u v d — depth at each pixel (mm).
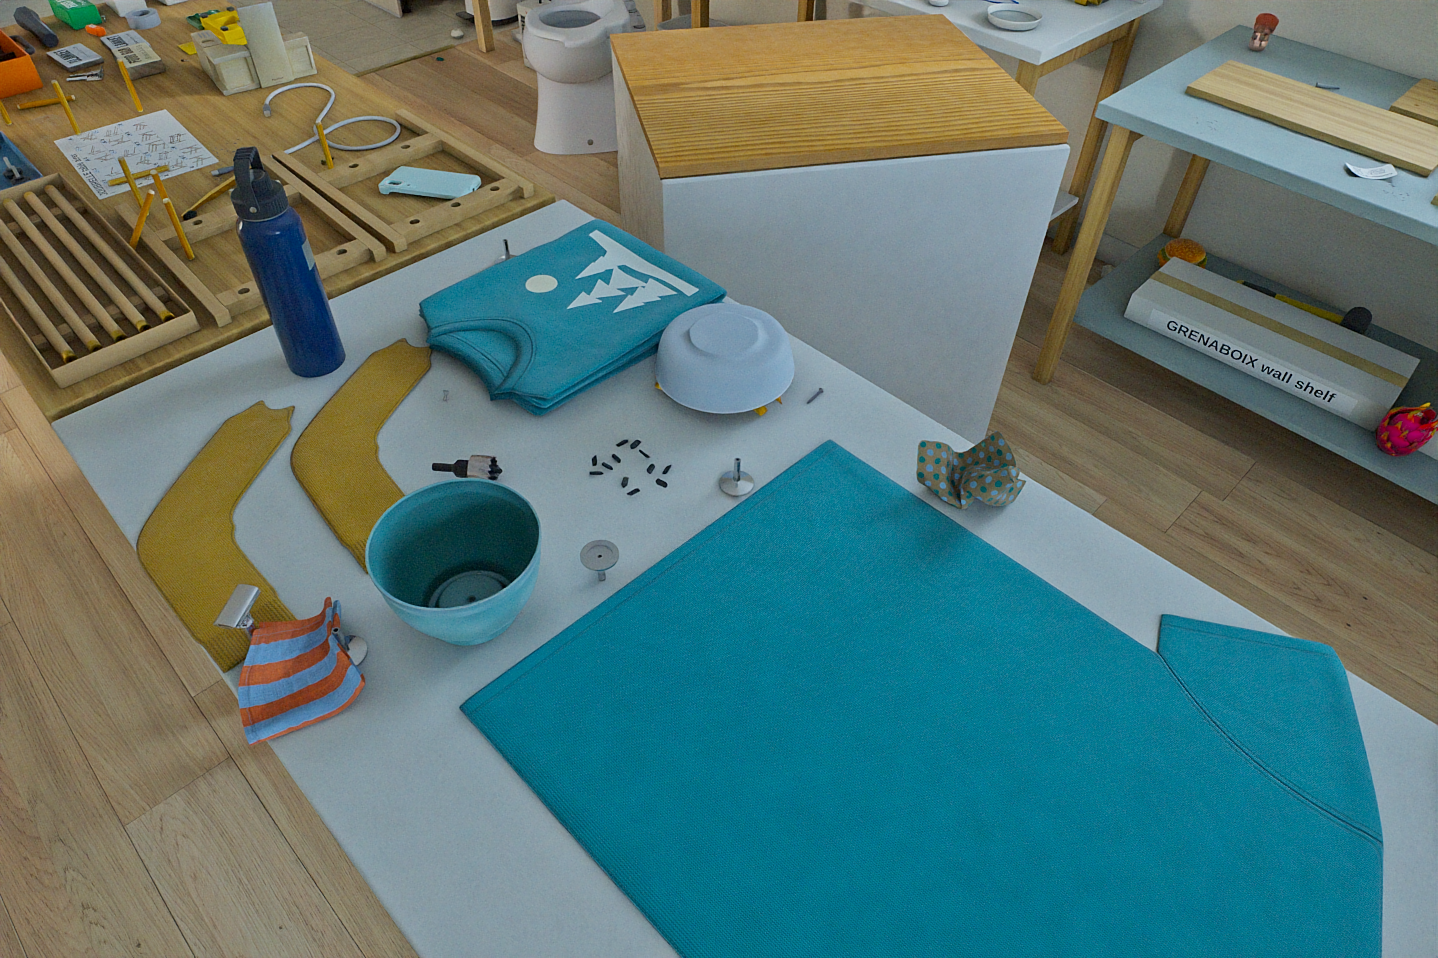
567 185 3095
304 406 1156
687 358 1121
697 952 714
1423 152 1737
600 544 956
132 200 1505
